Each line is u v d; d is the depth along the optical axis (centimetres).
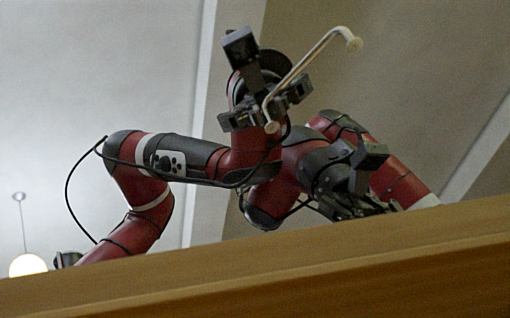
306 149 109.3
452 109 483.9
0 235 512.1
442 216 65.5
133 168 134.1
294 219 579.4
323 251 63.4
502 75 460.7
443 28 408.9
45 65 372.8
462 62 440.4
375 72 432.2
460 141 522.9
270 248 63.5
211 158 115.2
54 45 361.7
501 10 405.1
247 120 82.5
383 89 448.8
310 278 61.8
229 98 103.3
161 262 62.7
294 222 584.1
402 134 499.1
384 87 447.2
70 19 348.8
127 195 144.1
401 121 484.5
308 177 106.7
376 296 68.9
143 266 62.5
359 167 97.8
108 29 359.4
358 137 98.9
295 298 65.2
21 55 363.3
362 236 64.3
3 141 420.4
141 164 130.7
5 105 393.6
